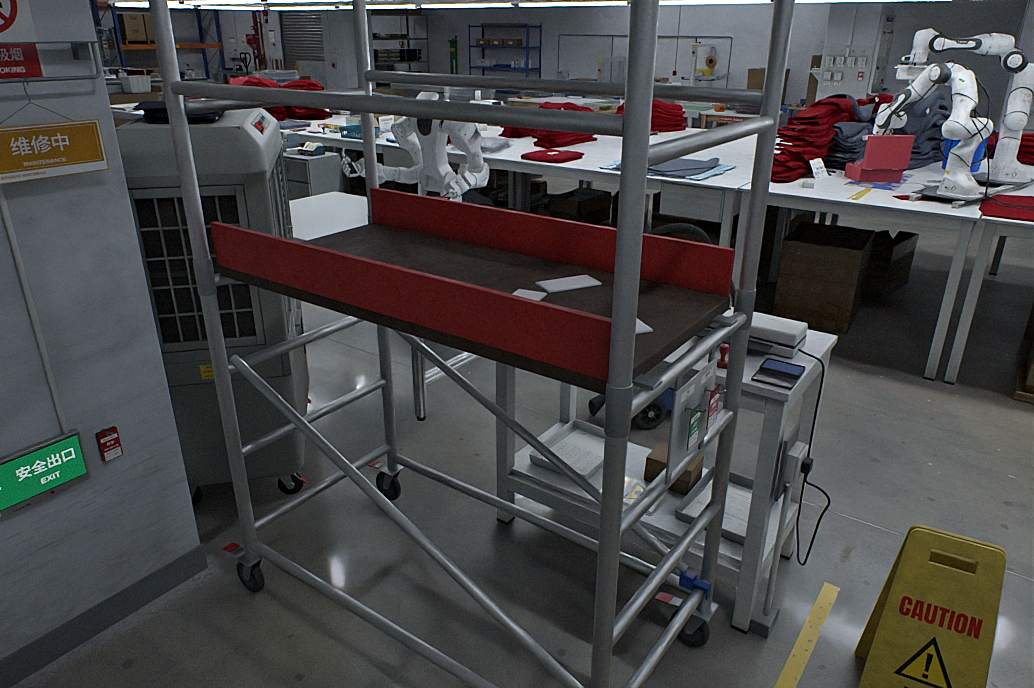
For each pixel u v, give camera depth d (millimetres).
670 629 1941
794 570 2561
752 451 3281
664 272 1851
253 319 2611
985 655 1757
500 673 2147
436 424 3491
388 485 2881
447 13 15704
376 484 2937
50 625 2152
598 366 1347
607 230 1909
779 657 2206
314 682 2114
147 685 2102
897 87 11280
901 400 3740
